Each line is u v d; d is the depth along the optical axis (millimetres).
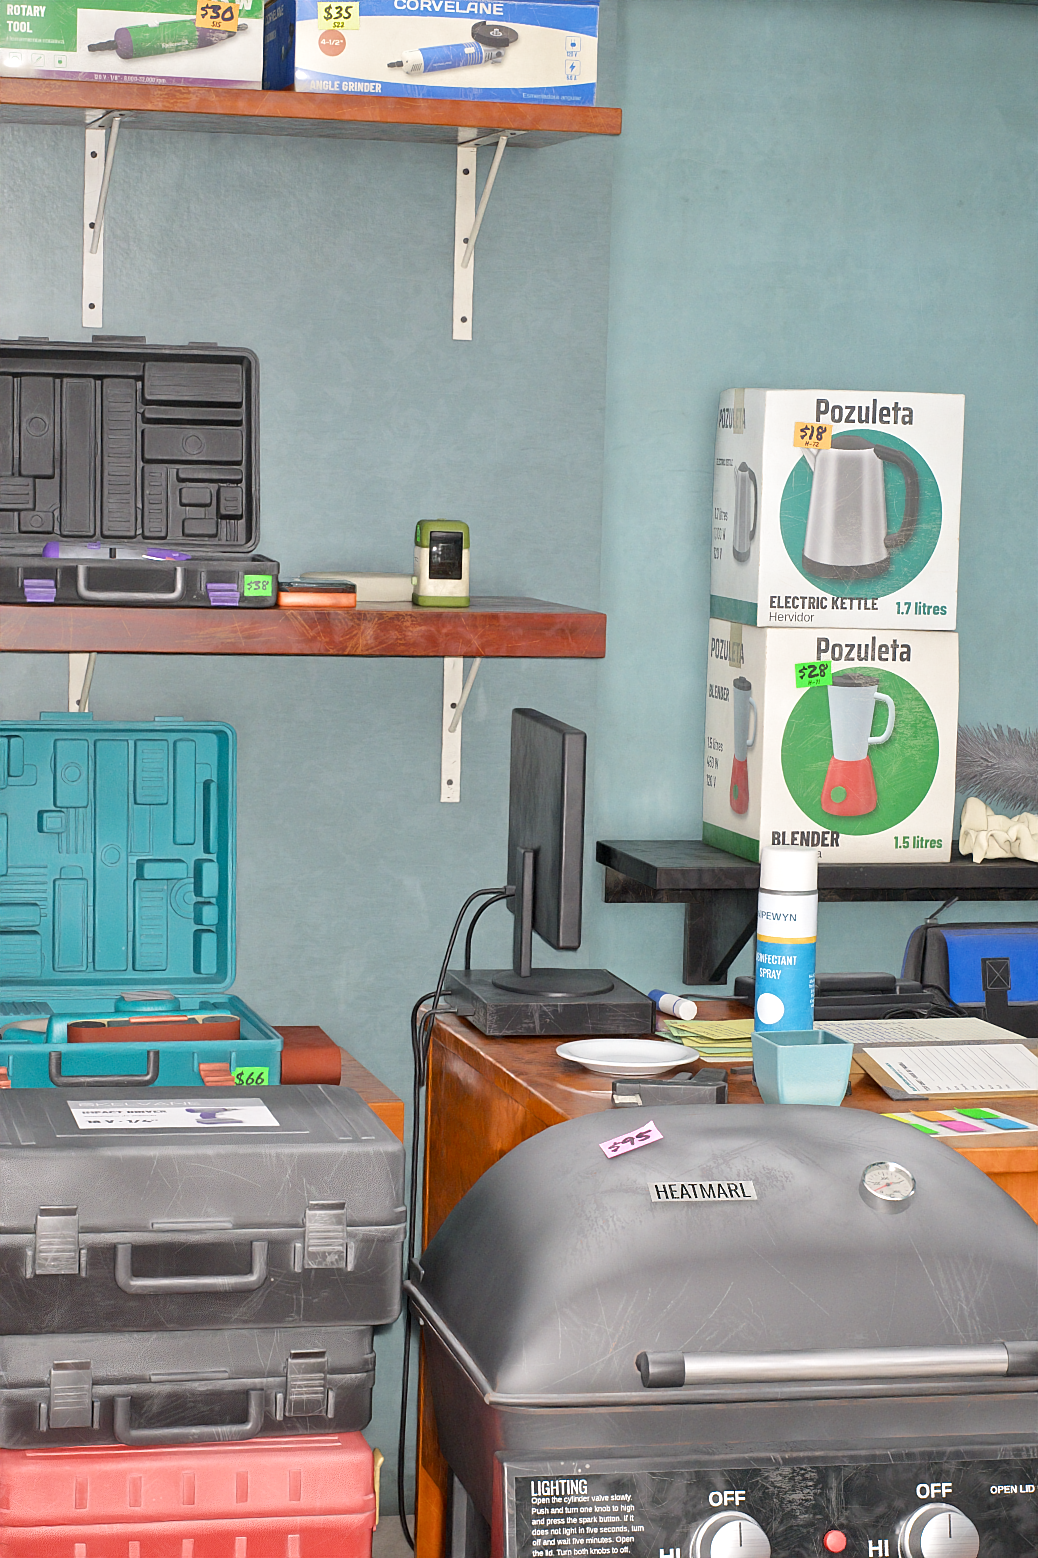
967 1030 4244
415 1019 4496
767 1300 2924
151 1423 3060
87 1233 3019
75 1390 3025
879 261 4925
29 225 4577
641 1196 2964
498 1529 2856
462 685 4776
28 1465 3005
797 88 4871
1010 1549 2923
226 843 4625
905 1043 4127
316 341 4683
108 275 4608
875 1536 2900
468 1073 4312
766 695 4657
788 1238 2949
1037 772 4920
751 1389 2907
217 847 4674
